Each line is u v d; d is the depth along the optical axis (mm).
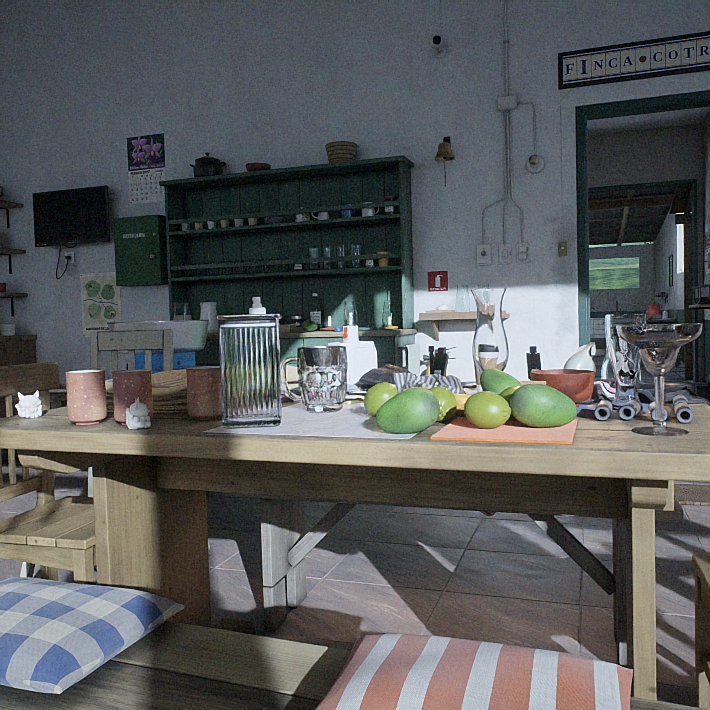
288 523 2240
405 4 4155
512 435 1023
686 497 3478
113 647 1009
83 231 4836
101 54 4866
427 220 4178
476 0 4021
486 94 4029
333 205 4353
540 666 834
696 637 1412
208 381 1284
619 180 6921
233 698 928
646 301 15564
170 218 4547
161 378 1667
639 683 1159
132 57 4786
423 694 783
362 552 2826
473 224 4091
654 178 6817
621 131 6867
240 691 945
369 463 1036
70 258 5019
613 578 1930
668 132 6757
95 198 4790
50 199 4914
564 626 2108
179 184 4497
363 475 1501
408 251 4116
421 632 2098
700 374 6773
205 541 1886
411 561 2705
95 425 1274
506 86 3976
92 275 4983
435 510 3404
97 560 1531
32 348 5146
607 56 3793
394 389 1240
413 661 864
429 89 4135
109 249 4926
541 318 3993
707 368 6556
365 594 2396
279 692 946
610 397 1436
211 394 1287
